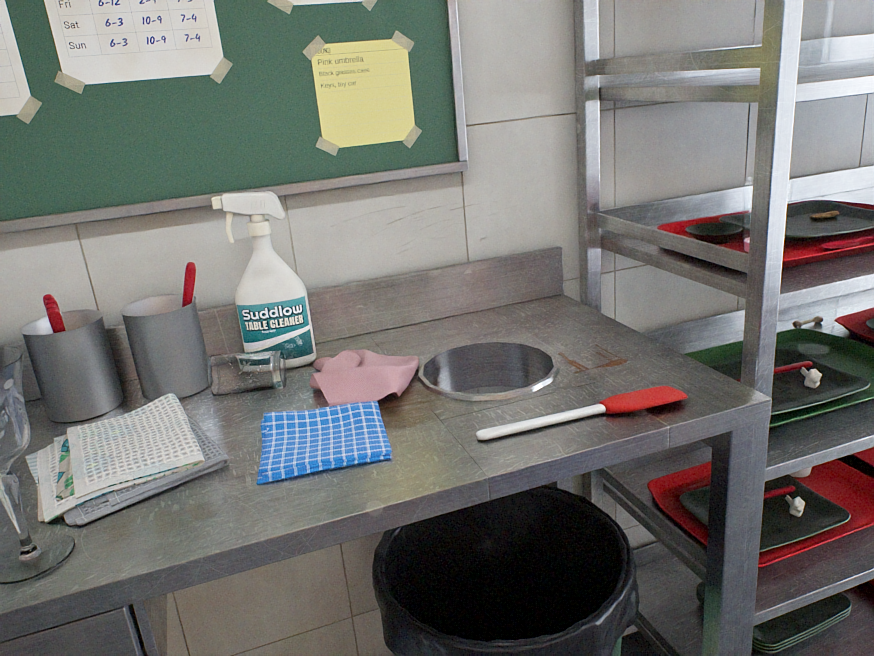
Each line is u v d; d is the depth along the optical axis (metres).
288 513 0.731
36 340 0.942
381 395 0.947
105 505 0.763
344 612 1.398
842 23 1.396
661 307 1.448
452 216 1.232
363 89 1.103
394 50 1.102
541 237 1.305
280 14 1.032
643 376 0.968
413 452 0.827
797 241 1.152
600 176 1.310
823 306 1.584
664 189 1.367
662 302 1.445
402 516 0.741
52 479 0.807
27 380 1.057
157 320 0.985
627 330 1.134
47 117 0.970
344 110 1.102
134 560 0.679
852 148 1.499
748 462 0.915
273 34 1.037
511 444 0.825
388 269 1.220
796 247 1.119
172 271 1.099
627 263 1.387
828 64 1.315
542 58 1.205
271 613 1.341
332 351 1.157
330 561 1.352
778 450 1.064
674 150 1.349
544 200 1.285
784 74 0.828
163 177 1.042
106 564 0.677
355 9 1.065
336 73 1.082
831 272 1.002
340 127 1.108
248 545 0.689
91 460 0.814
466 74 1.168
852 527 1.281
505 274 1.282
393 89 1.119
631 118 1.297
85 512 0.753
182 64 1.007
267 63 1.045
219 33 1.012
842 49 1.396
